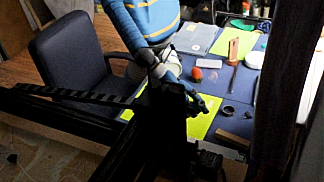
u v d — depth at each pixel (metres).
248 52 1.839
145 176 0.663
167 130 0.746
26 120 1.114
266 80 0.959
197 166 0.789
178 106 0.772
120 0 1.376
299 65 0.892
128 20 1.323
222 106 1.534
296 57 0.882
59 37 1.734
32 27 3.677
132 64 2.458
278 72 0.928
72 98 0.968
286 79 0.936
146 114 0.698
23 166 0.894
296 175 1.076
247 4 2.705
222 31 2.033
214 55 1.847
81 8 3.446
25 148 0.943
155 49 2.290
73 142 1.023
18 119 1.121
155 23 2.142
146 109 0.687
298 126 1.196
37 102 0.987
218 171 0.778
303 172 0.898
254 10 2.749
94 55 1.983
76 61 1.857
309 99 1.285
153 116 0.692
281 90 0.964
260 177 2.060
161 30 2.188
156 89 0.698
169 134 0.737
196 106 1.283
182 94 0.741
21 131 0.996
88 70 1.966
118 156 0.646
